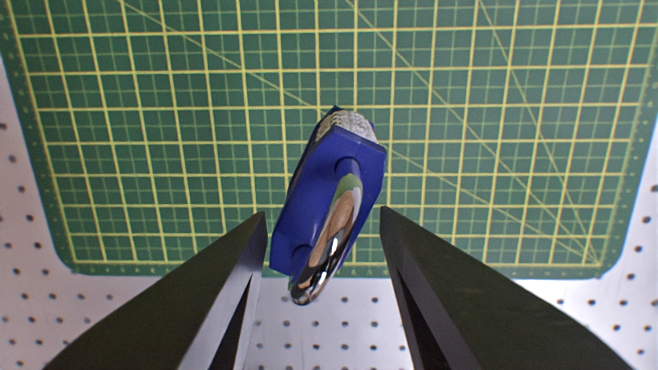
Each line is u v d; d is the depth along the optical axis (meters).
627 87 0.316
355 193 0.097
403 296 0.108
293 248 0.126
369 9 0.304
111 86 0.332
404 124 0.333
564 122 0.327
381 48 0.313
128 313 0.080
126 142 0.347
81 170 0.358
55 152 0.353
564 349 0.067
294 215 0.124
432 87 0.322
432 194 0.352
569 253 0.366
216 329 0.085
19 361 0.444
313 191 0.122
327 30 0.310
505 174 0.343
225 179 0.355
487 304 0.078
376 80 0.322
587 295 0.383
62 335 0.425
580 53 0.309
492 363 0.065
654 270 0.372
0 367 0.444
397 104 0.327
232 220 0.369
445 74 0.318
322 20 0.308
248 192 0.359
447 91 0.322
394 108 0.328
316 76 0.322
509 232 0.361
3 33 0.321
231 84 0.327
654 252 0.365
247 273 0.107
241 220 0.368
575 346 0.067
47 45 0.323
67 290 0.405
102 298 0.407
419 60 0.315
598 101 0.320
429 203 0.355
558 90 0.319
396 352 0.415
